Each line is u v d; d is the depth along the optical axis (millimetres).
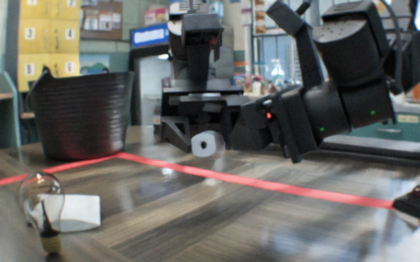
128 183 618
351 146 750
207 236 398
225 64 2052
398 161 673
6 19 1310
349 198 499
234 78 2006
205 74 410
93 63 1837
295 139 300
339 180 598
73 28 1424
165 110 413
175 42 406
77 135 764
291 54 1925
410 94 1500
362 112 277
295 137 300
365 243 344
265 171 686
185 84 405
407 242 325
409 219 388
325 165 713
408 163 656
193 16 340
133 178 651
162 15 1917
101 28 1791
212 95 398
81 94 736
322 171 667
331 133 306
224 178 645
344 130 300
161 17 1923
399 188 520
